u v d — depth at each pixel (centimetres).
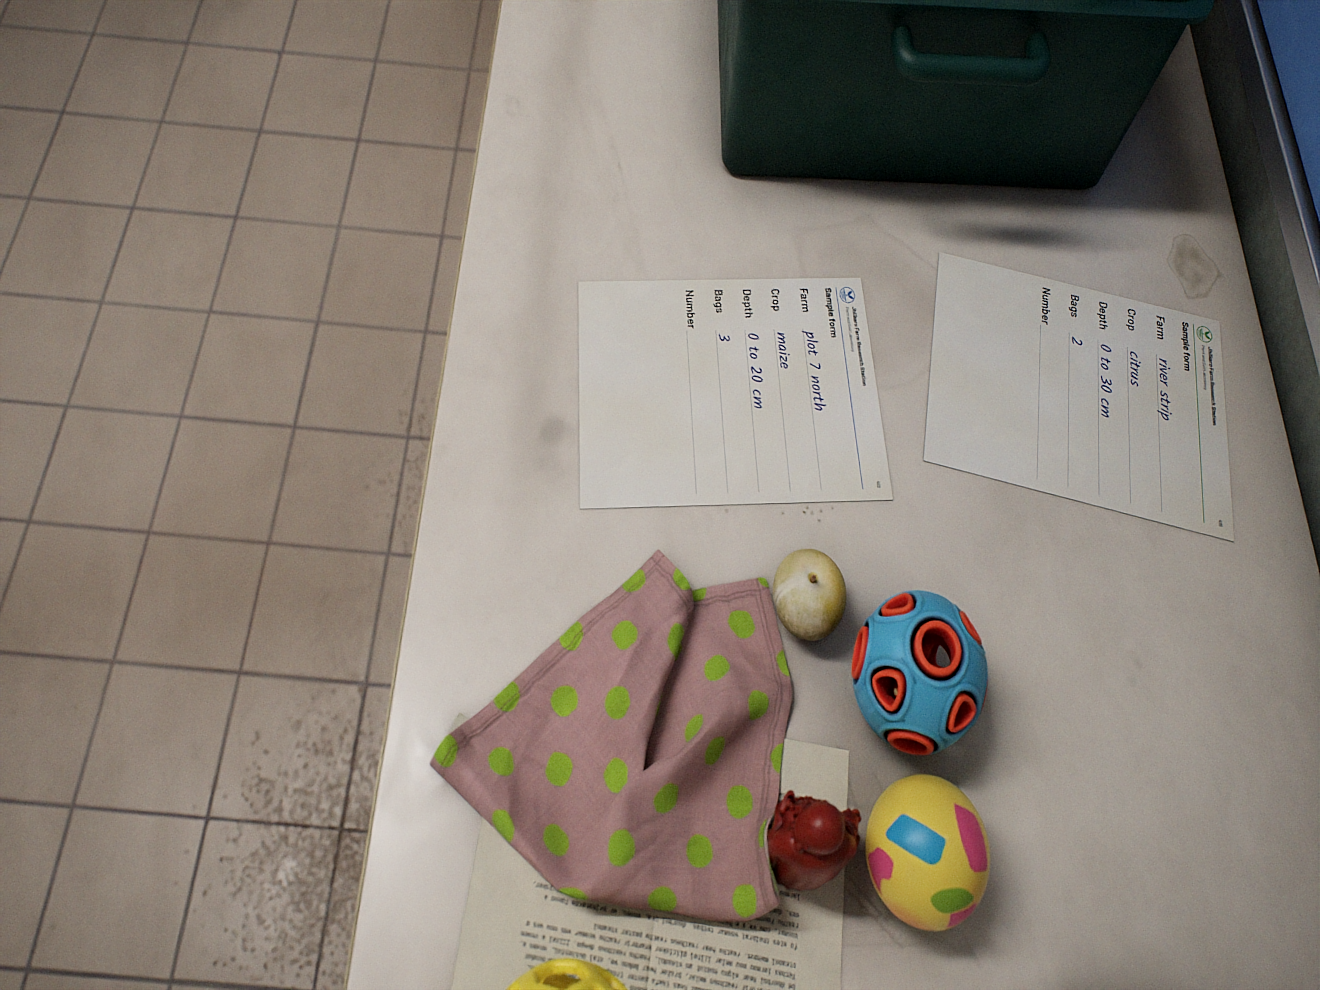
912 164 67.1
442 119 188.6
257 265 173.1
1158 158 70.9
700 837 50.2
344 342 167.7
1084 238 67.7
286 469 157.8
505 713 52.4
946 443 60.6
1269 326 66.0
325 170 182.3
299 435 160.2
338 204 179.3
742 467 59.3
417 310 170.9
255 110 187.3
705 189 67.8
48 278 170.1
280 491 156.2
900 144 65.6
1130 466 60.5
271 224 176.8
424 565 55.9
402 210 179.4
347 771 139.4
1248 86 63.6
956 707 47.5
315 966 129.3
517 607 55.2
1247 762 53.6
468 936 48.3
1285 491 60.4
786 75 60.9
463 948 48.0
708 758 50.7
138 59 191.1
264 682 143.9
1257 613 57.1
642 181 67.9
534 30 73.1
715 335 63.0
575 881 47.6
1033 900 50.2
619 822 48.1
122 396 161.6
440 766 50.0
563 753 51.8
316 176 181.6
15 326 165.9
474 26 198.8
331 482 157.2
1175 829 52.0
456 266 175.0
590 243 65.5
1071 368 63.2
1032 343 63.9
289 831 135.8
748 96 62.3
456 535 56.7
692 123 70.2
